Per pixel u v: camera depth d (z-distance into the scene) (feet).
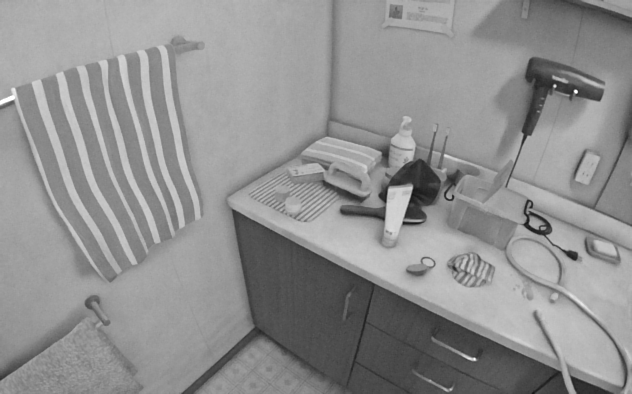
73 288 1.962
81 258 1.961
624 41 1.632
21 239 1.559
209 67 2.302
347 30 3.229
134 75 1.605
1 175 1.362
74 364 1.761
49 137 1.329
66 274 1.889
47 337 1.851
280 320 3.632
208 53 2.241
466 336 1.949
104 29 1.565
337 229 2.588
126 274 2.333
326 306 2.853
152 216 2.034
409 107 3.232
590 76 1.821
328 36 3.324
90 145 1.499
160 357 2.963
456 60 2.686
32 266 1.660
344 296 2.605
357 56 3.316
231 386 3.771
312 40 3.139
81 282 2.007
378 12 2.917
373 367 2.875
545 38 2.080
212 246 3.077
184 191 2.203
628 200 2.079
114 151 1.697
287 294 3.204
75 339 1.774
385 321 2.423
